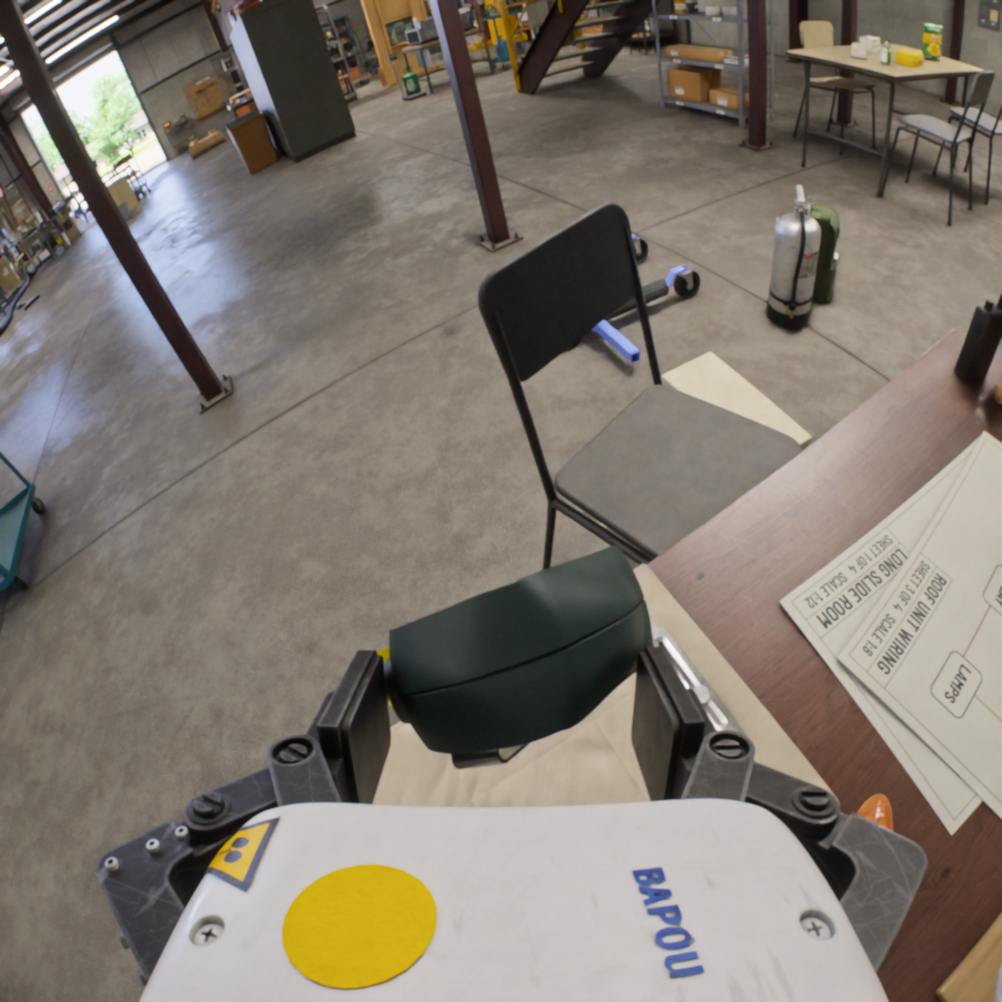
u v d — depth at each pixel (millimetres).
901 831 354
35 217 9144
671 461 1015
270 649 1534
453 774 486
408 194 3783
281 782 96
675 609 538
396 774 497
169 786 1314
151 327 3569
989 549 470
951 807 348
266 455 2120
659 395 1146
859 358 1720
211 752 1359
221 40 12132
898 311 1838
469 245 2895
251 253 3912
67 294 5820
